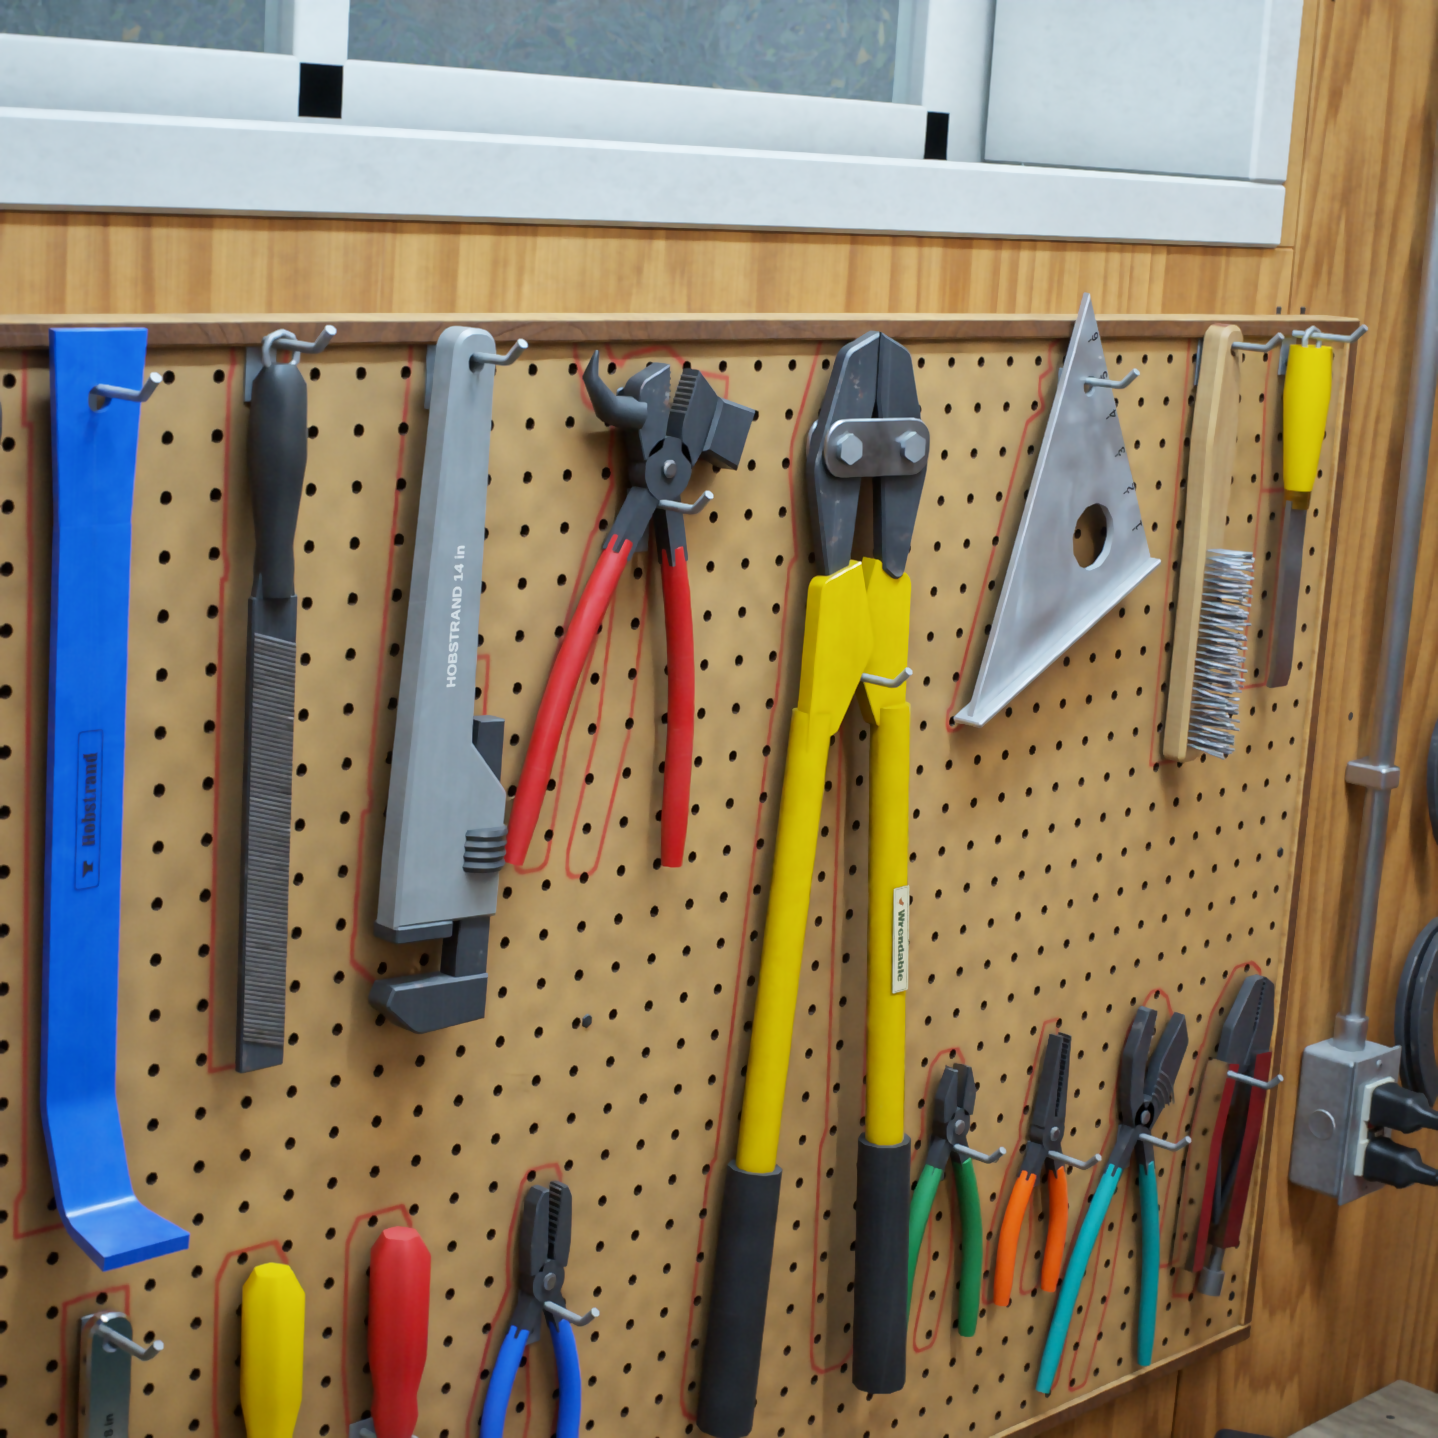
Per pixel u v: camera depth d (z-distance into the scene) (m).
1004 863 1.641
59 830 1.152
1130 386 1.642
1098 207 1.623
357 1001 1.303
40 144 1.123
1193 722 1.718
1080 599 1.620
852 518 1.457
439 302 1.292
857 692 1.496
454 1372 1.394
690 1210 1.499
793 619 1.469
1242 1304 1.931
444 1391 1.394
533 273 1.330
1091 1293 1.795
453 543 1.258
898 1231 1.564
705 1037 1.481
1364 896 1.947
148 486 1.167
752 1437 1.573
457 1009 1.313
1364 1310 2.117
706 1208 1.508
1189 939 1.798
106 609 1.147
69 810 1.154
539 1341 1.434
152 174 1.164
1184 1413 1.956
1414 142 1.861
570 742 1.370
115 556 1.144
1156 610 1.703
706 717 1.436
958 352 1.525
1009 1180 1.705
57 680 1.137
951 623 1.564
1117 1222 1.800
